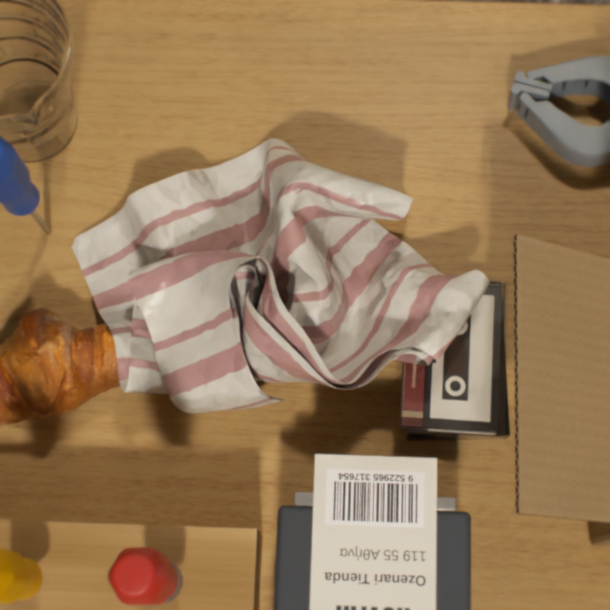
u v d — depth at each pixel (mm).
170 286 794
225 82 892
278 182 793
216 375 776
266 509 811
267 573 800
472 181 870
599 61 858
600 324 727
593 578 797
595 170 871
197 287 788
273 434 824
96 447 823
